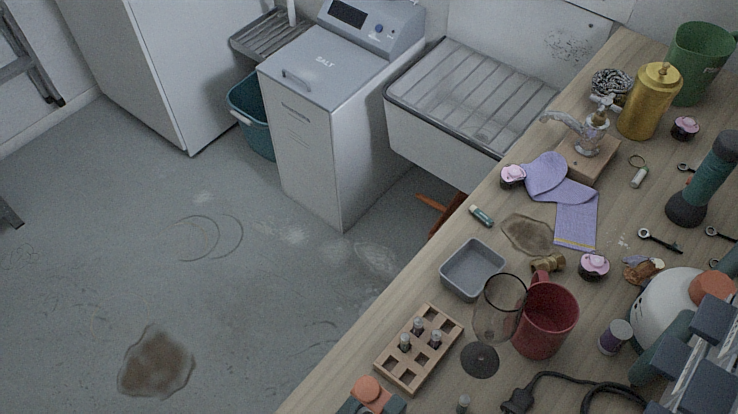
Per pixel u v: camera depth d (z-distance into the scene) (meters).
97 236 2.046
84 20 1.966
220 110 2.224
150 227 2.067
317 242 2.019
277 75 1.625
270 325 1.832
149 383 1.722
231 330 1.823
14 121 2.245
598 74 1.133
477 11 1.581
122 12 1.706
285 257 1.984
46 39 2.177
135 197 2.150
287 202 2.127
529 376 0.827
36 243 2.031
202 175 2.211
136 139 2.330
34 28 2.118
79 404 1.686
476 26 1.618
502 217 0.997
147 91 2.014
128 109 2.302
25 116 2.271
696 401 0.342
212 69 2.077
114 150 2.296
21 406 1.683
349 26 1.699
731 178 1.042
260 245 2.015
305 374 1.734
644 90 1.009
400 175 2.171
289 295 1.896
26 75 2.187
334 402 0.809
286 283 1.923
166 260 1.982
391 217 2.080
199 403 1.685
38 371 1.748
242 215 2.094
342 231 2.016
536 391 0.814
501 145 1.734
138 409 1.676
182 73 1.973
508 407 0.779
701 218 0.960
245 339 1.804
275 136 1.868
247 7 2.054
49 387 1.717
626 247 0.956
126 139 2.331
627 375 0.769
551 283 0.808
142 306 1.877
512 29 1.543
